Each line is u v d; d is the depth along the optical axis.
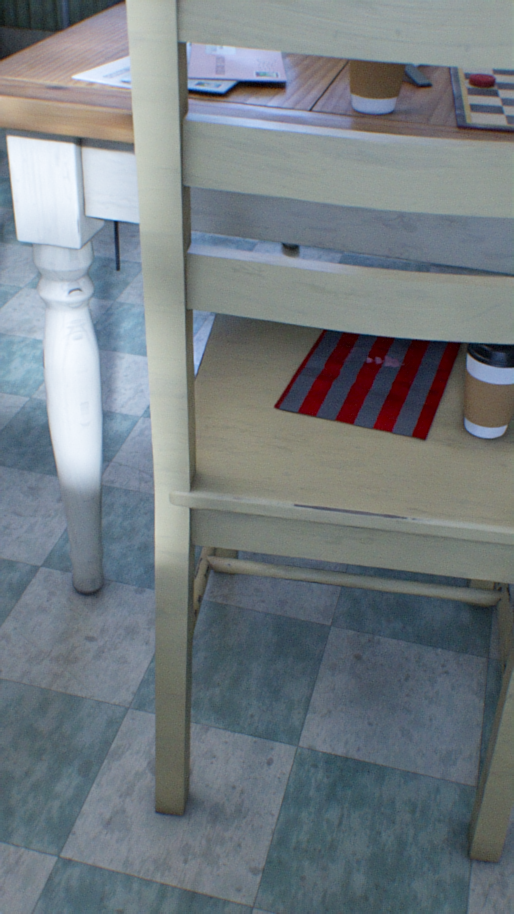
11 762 1.237
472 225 1.036
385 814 1.197
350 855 1.150
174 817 1.182
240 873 1.125
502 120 0.989
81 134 1.004
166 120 0.721
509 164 0.707
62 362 1.247
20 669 1.365
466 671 1.396
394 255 1.075
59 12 3.934
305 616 1.474
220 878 1.119
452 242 1.052
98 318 2.243
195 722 1.301
